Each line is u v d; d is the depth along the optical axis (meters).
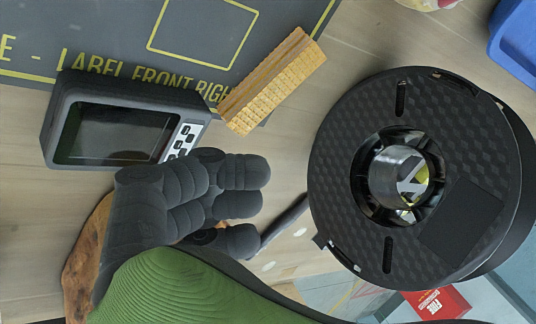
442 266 0.346
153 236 0.111
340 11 0.357
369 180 0.409
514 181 0.315
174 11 0.282
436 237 0.352
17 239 0.354
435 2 0.326
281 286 2.476
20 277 0.387
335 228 0.423
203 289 0.083
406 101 0.382
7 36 0.243
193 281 0.084
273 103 0.352
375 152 0.433
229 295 0.082
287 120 0.419
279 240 0.586
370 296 4.147
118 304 0.087
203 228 0.169
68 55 0.268
